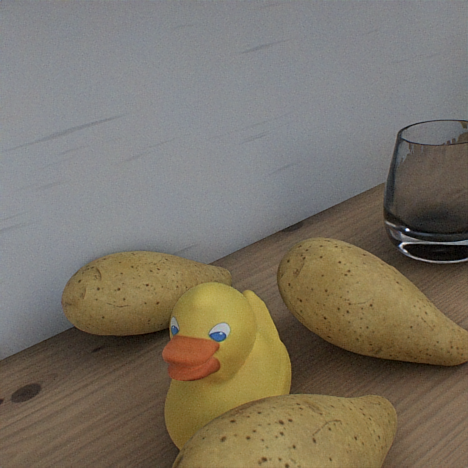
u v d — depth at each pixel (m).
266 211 0.503
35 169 0.371
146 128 0.411
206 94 0.433
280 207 0.512
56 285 0.403
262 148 0.480
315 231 0.504
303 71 0.484
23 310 0.393
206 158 0.449
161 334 0.392
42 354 0.390
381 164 0.580
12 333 0.393
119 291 0.353
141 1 0.382
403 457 0.272
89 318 0.354
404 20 0.541
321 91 0.502
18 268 0.383
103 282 0.354
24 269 0.386
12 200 0.368
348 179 0.557
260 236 0.508
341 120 0.528
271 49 0.457
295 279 0.332
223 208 0.474
